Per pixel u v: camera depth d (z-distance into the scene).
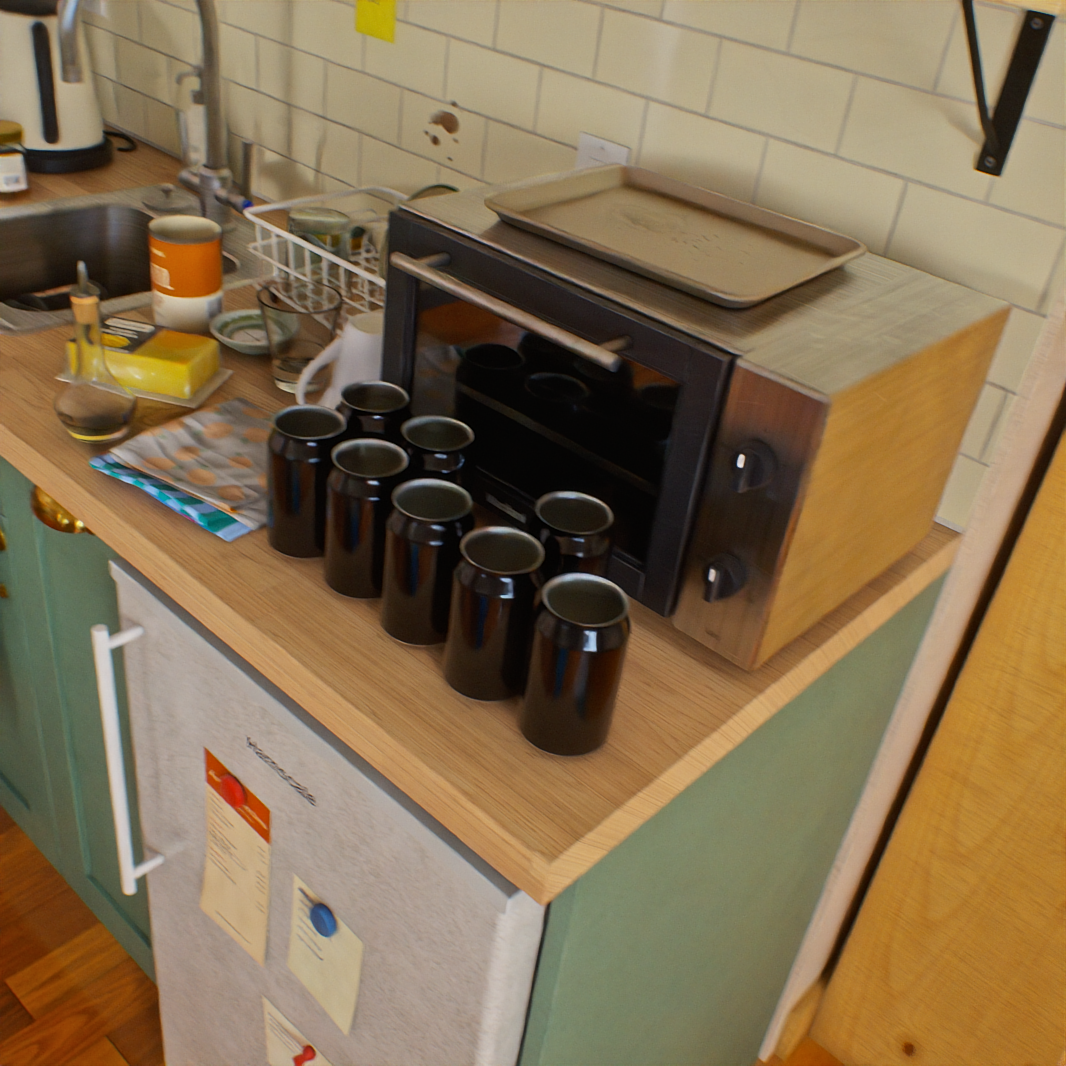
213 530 0.948
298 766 0.886
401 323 0.986
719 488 0.814
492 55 1.299
